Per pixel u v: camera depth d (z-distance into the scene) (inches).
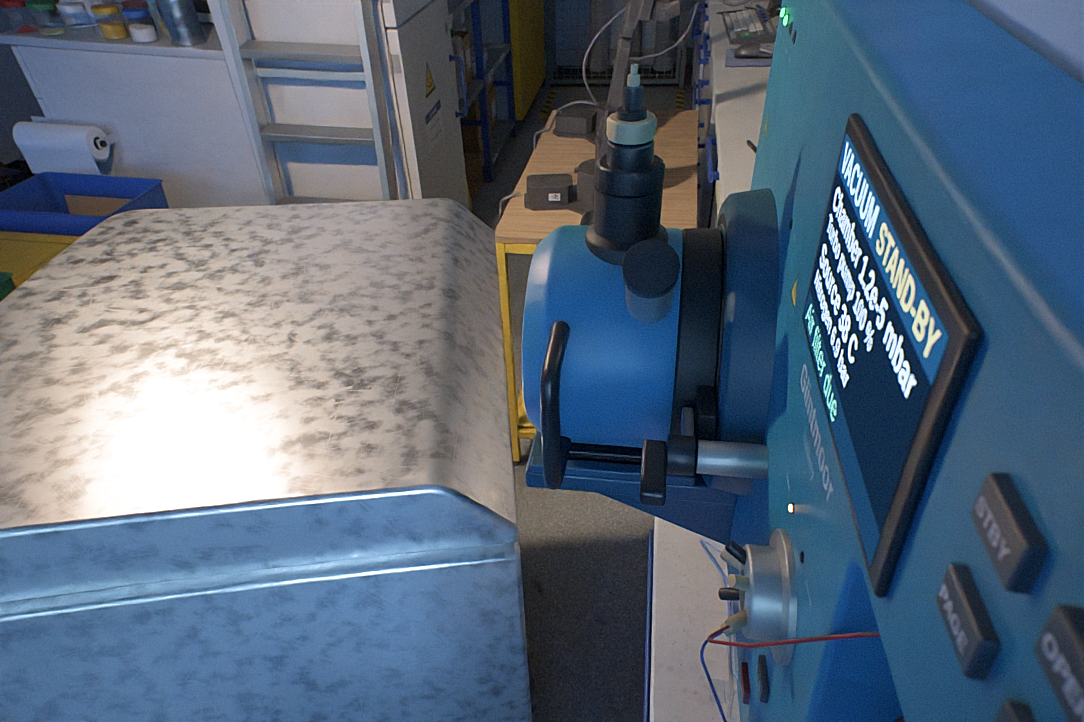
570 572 72.57
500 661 33.93
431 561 29.97
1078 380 5.80
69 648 30.37
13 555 28.02
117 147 104.90
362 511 28.49
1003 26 13.97
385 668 33.38
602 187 20.20
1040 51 12.57
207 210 49.54
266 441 30.66
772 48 85.62
